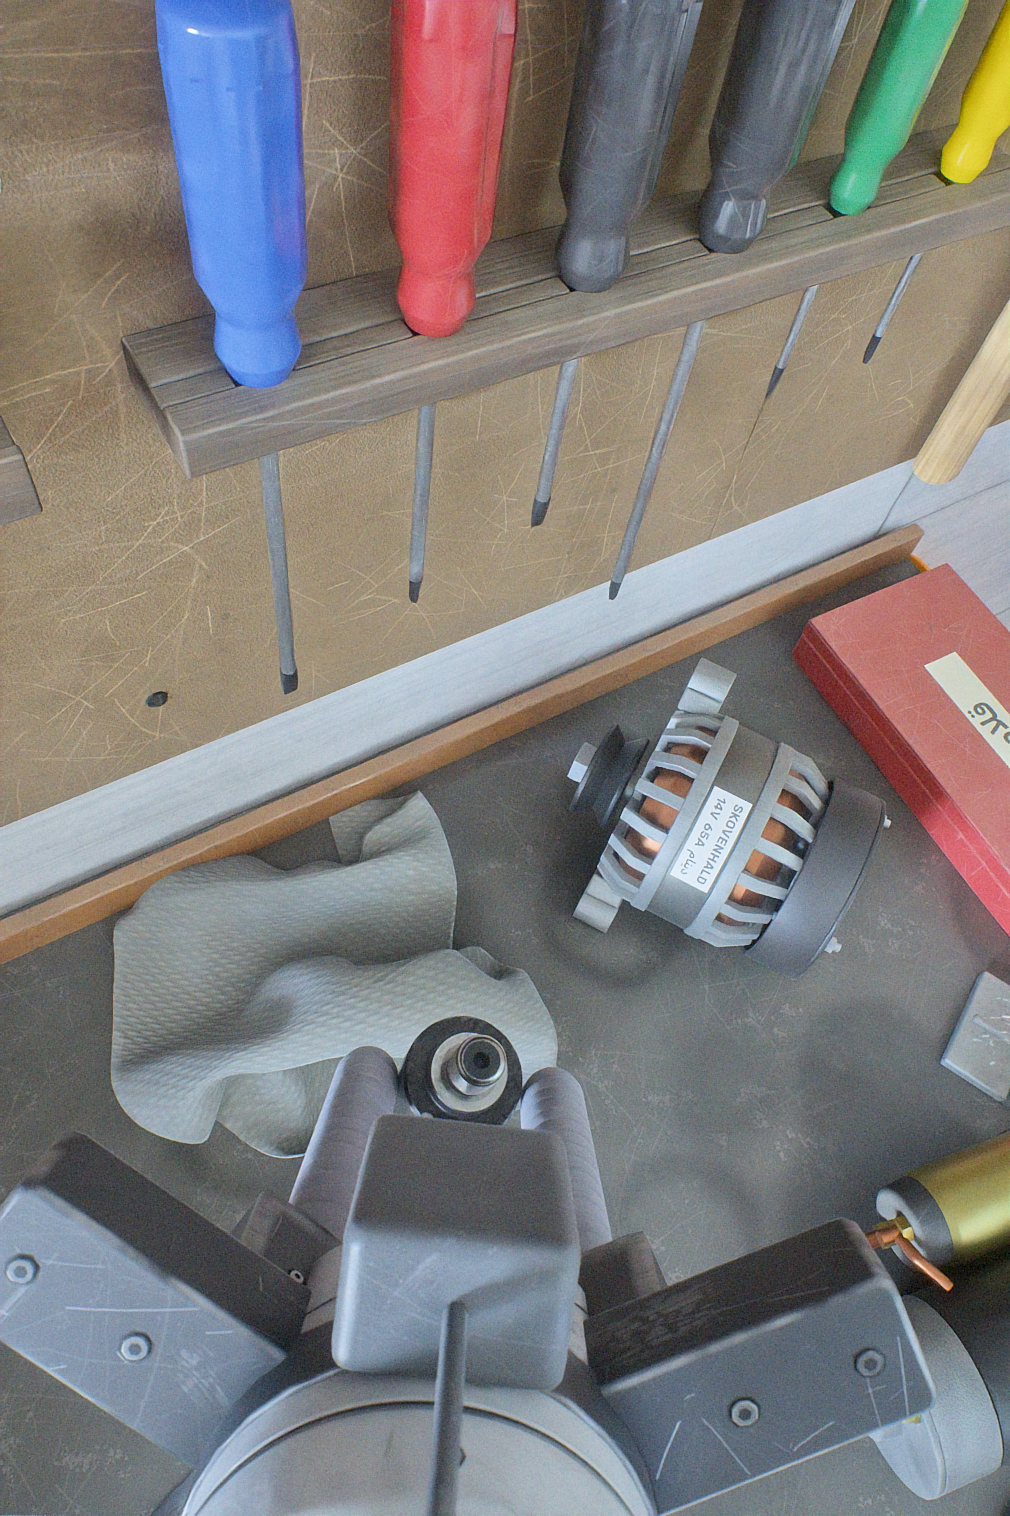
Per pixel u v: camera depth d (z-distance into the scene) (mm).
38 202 270
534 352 340
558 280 350
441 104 264
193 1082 532
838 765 739
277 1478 130
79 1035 586
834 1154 602
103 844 600
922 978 664
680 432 508
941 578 784
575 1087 275
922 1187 541
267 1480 131
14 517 282
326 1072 589
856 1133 609
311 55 277
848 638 744
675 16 274
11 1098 565
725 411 514
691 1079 614
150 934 610
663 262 362
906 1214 534
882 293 504
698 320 371
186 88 232
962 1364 484
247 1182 558
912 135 424
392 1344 141
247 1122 570
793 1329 154
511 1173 158
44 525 352
